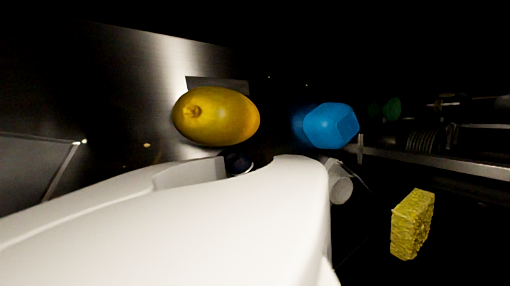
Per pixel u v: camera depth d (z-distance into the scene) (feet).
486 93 3.896
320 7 4.605
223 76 0.547
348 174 1.009
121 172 0.435
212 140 0.322
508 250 10.018
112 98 0.405
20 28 0.319
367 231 1.413
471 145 4.250
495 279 8.429
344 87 0.931
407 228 0.482
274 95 0.672
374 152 1.050
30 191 0.335
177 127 0.313
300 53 4.442
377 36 4.142
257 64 0.610
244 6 3.424
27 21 0.322
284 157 0.283
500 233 1.817
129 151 0.438
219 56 0.531
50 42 0.341
